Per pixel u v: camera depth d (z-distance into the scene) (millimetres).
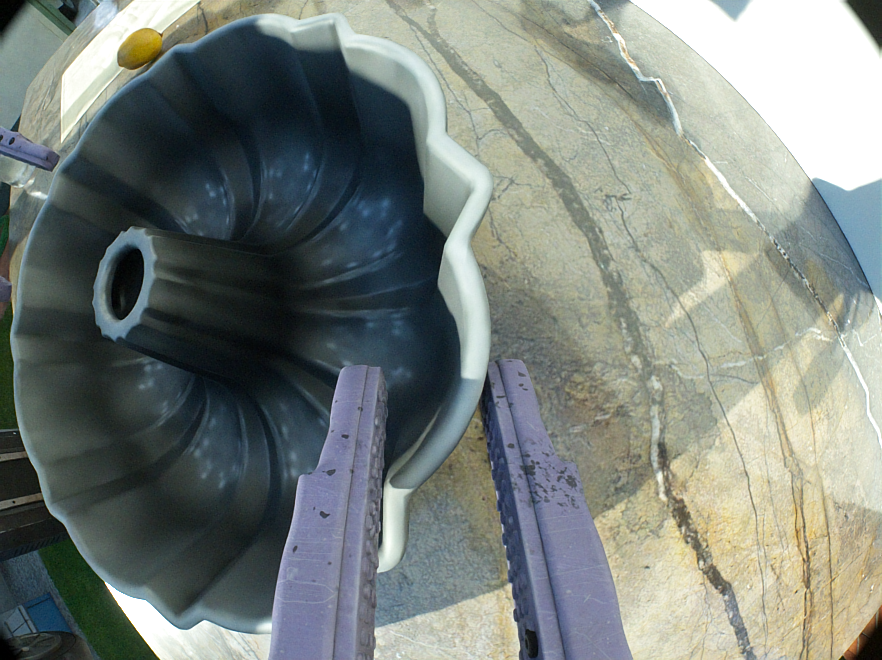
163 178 177
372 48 98
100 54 270
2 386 1195
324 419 175
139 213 181
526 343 180
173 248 107
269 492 173
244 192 198
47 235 125
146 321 98
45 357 127
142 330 100
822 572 136
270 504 165
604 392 174
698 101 184
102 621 982
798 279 165
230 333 134
